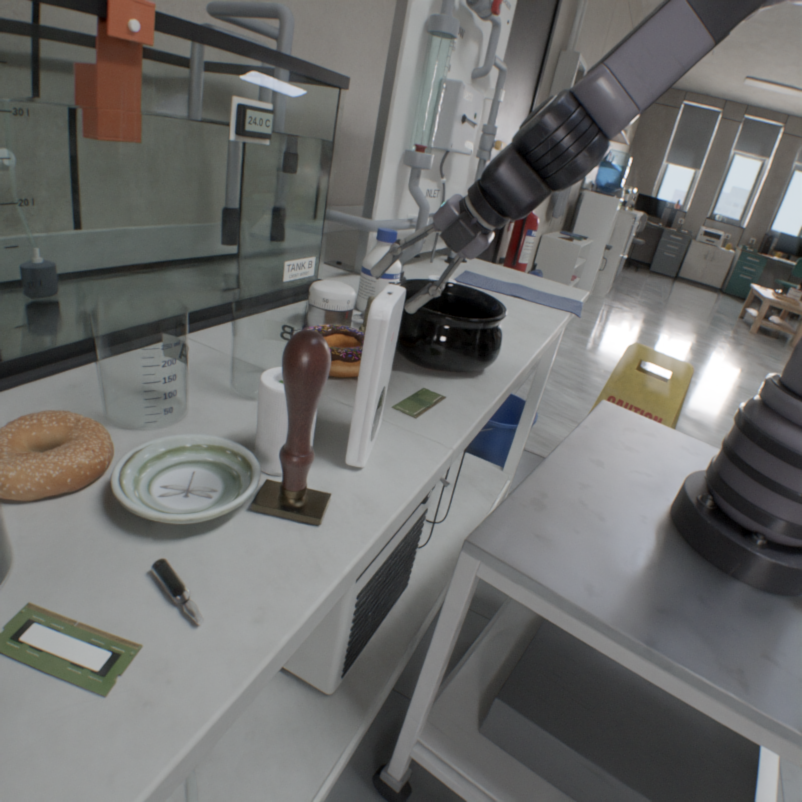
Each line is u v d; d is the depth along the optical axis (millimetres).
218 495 341
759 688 437
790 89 5758
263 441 374
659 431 918
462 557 565
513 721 708
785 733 405
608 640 487
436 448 468
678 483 758
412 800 838
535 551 559
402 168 940
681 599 530
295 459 327
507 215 421
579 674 775
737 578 574
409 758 764
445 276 486
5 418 376
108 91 415
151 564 287
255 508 343
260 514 345
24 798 169
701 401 2998
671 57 347
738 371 3799
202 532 319
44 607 246
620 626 481
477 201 421
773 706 420
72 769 184
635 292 6022
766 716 412
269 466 381
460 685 830
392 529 376
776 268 7911
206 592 279
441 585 1093
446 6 798
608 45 3803
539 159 384
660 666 461
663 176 8358
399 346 614
